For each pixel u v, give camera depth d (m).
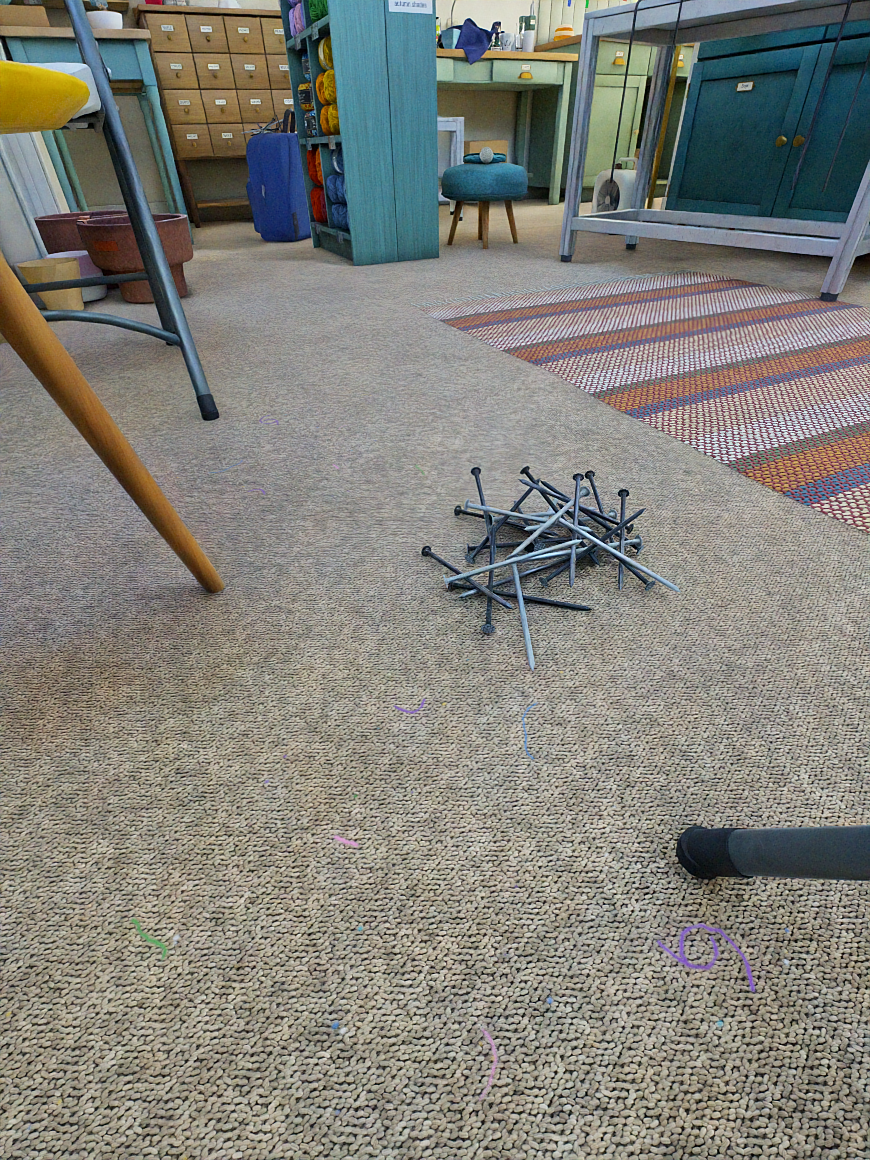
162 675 0.465
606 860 0.337
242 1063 0.265
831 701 0.427
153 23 2.687
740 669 0.455
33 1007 0.284
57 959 0.301
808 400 0.901
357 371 1.082
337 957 0.299
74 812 0.369
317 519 0.654
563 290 1.619
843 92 1.658
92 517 0.670
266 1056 0.267
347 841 0.349
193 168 3.391
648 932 0.305
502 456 0.774
